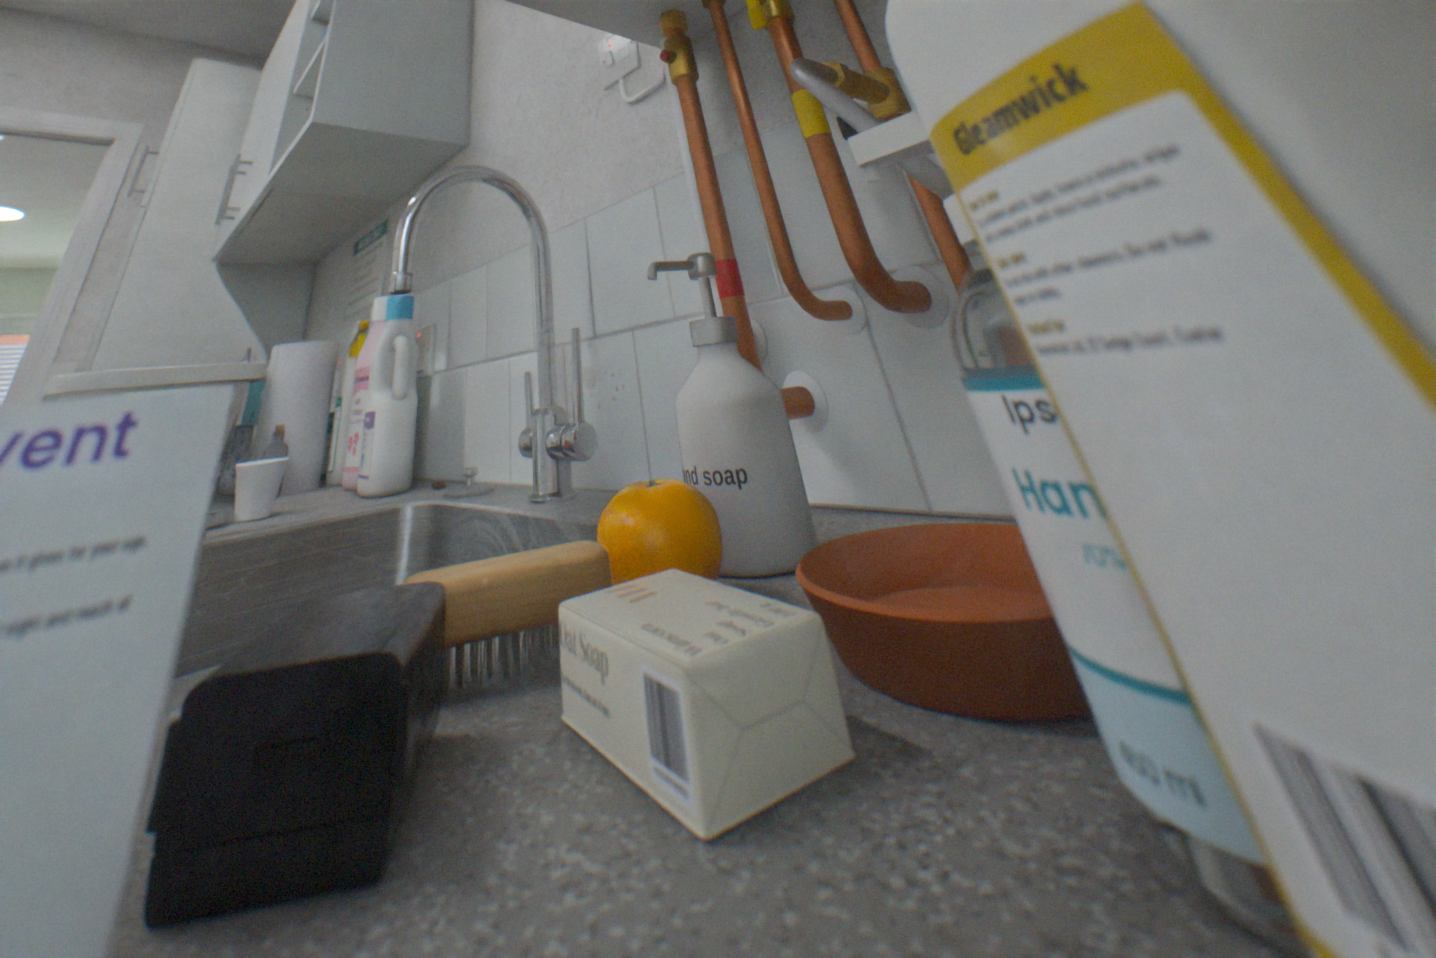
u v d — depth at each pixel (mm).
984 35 124
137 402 120
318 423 1056
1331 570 72
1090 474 106
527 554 267
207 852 139
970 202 131
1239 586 81
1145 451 93
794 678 165
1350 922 71
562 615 209
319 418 1061
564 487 600
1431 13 166
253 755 148
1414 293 70
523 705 211
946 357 409
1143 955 103
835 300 472
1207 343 84
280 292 1852
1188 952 102
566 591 246
